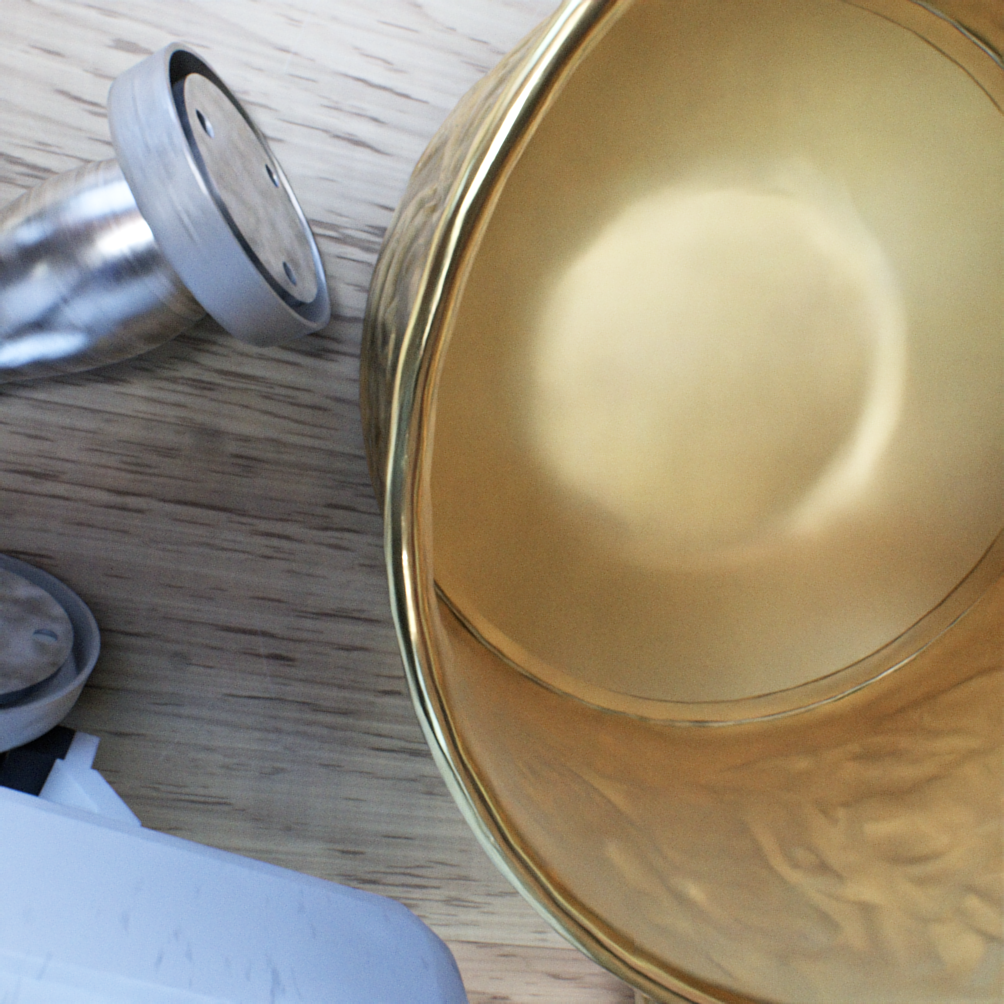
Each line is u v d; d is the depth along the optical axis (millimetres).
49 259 139
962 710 171
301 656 201
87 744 177
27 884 116
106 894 121
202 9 165
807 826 152
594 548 199
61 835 129
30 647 167
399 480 78
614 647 194
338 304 182
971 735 163
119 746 201
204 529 191
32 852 122
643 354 192
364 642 202
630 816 140
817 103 174
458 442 181
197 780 206
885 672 192
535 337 188
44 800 137
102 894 121
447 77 173
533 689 179
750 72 169
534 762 131
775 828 150
